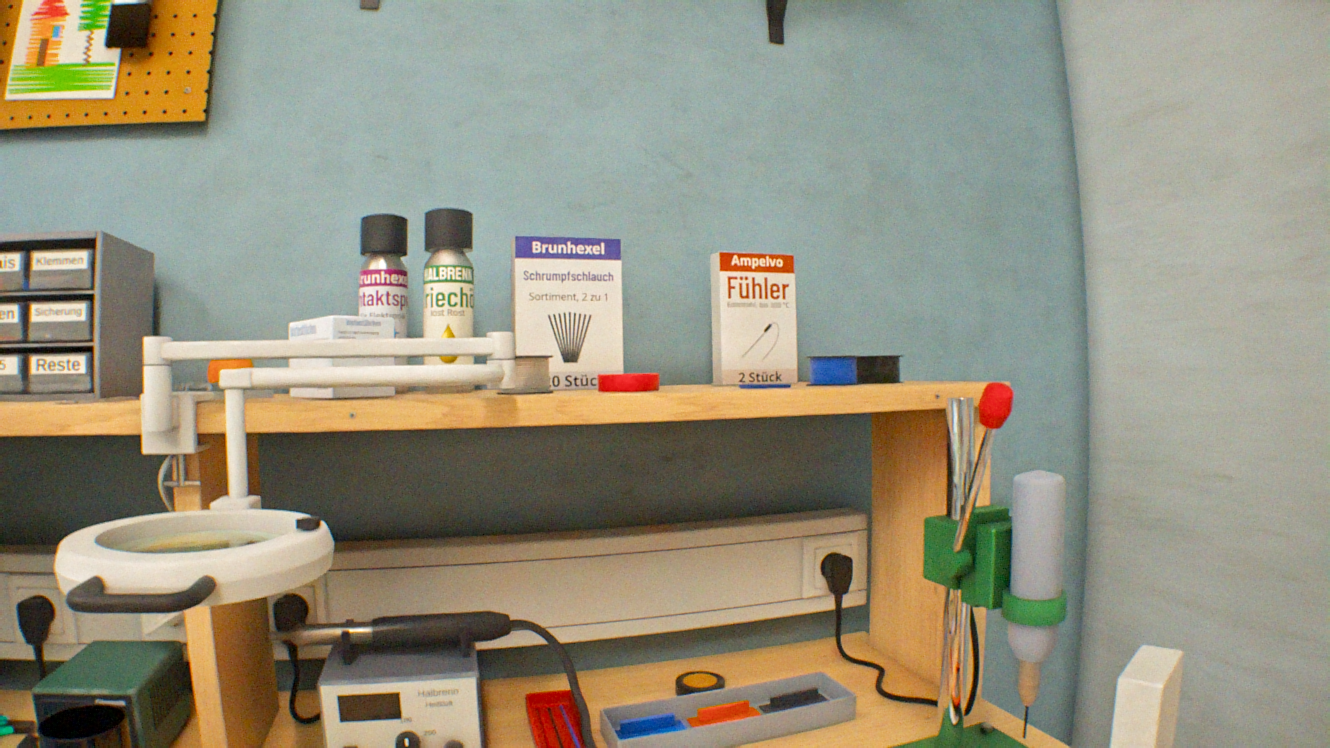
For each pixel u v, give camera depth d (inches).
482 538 34.52
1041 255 45.10
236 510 18.67
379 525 34.03
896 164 42.09
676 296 38.24
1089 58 44.19
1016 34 45.17
